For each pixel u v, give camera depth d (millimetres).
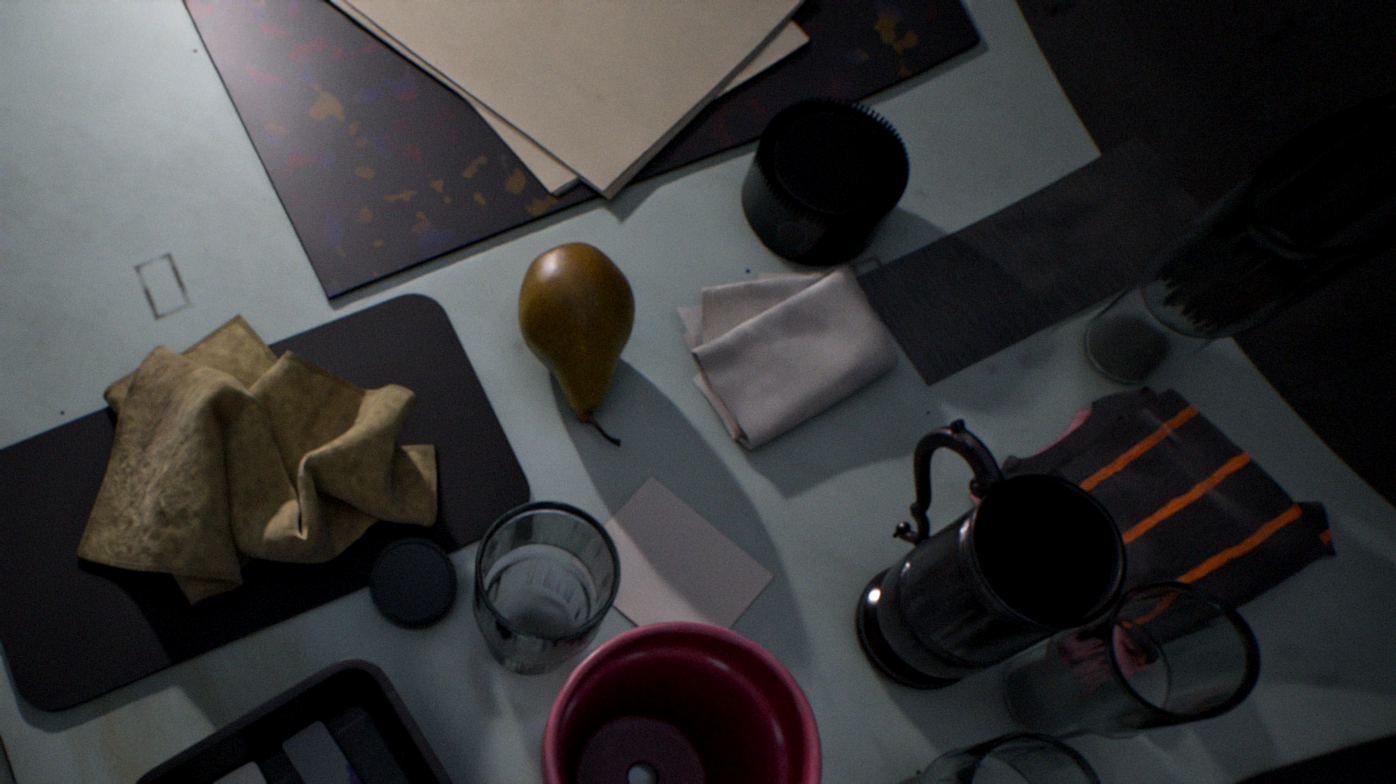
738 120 684
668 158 674
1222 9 1819
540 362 638
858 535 614
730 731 526
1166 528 599
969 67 703
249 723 522
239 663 585
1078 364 648
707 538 609
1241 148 1765
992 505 500
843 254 647
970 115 694
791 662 593
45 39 691
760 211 643
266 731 542
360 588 596
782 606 602
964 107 695
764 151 627
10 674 581
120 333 636
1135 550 591
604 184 661
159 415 594
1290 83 1785
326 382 595
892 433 632
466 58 685
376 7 694
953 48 701
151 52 691
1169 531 599
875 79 695
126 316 639
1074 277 662
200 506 555
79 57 688
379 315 639
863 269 661
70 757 570
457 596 599
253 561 597
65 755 570
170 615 587
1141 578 583
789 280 640
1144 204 675
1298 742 589
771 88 691
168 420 587
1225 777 583
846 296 625
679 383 637
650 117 676
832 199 620
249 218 659
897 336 647
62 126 675
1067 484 466
